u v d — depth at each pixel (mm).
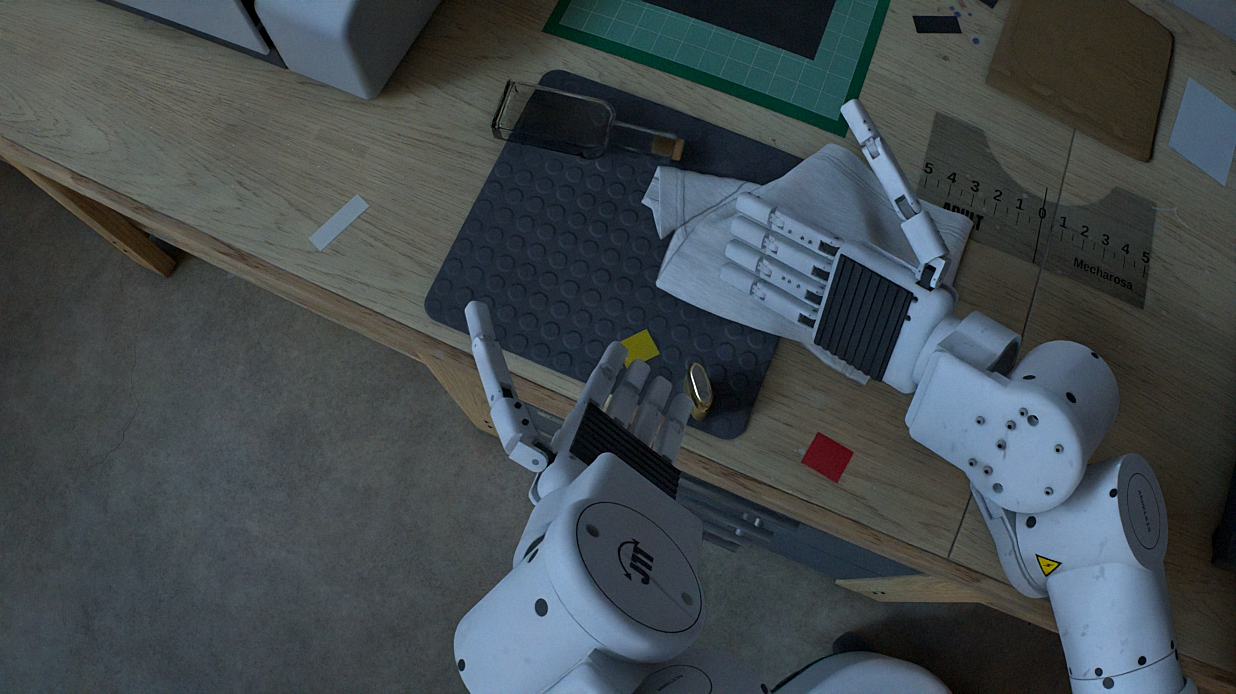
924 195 800
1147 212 799
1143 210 799
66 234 1698
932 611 1502
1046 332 765
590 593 360
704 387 690
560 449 513
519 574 398
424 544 1537
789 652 1486
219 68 840
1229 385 751
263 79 835
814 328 628
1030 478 494
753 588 1517
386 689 1468
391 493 1560
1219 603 695
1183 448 735
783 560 1530
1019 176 807
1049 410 472
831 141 814
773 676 1475
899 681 1116
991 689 1461
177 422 1592
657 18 849
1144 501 503
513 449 501
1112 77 832
